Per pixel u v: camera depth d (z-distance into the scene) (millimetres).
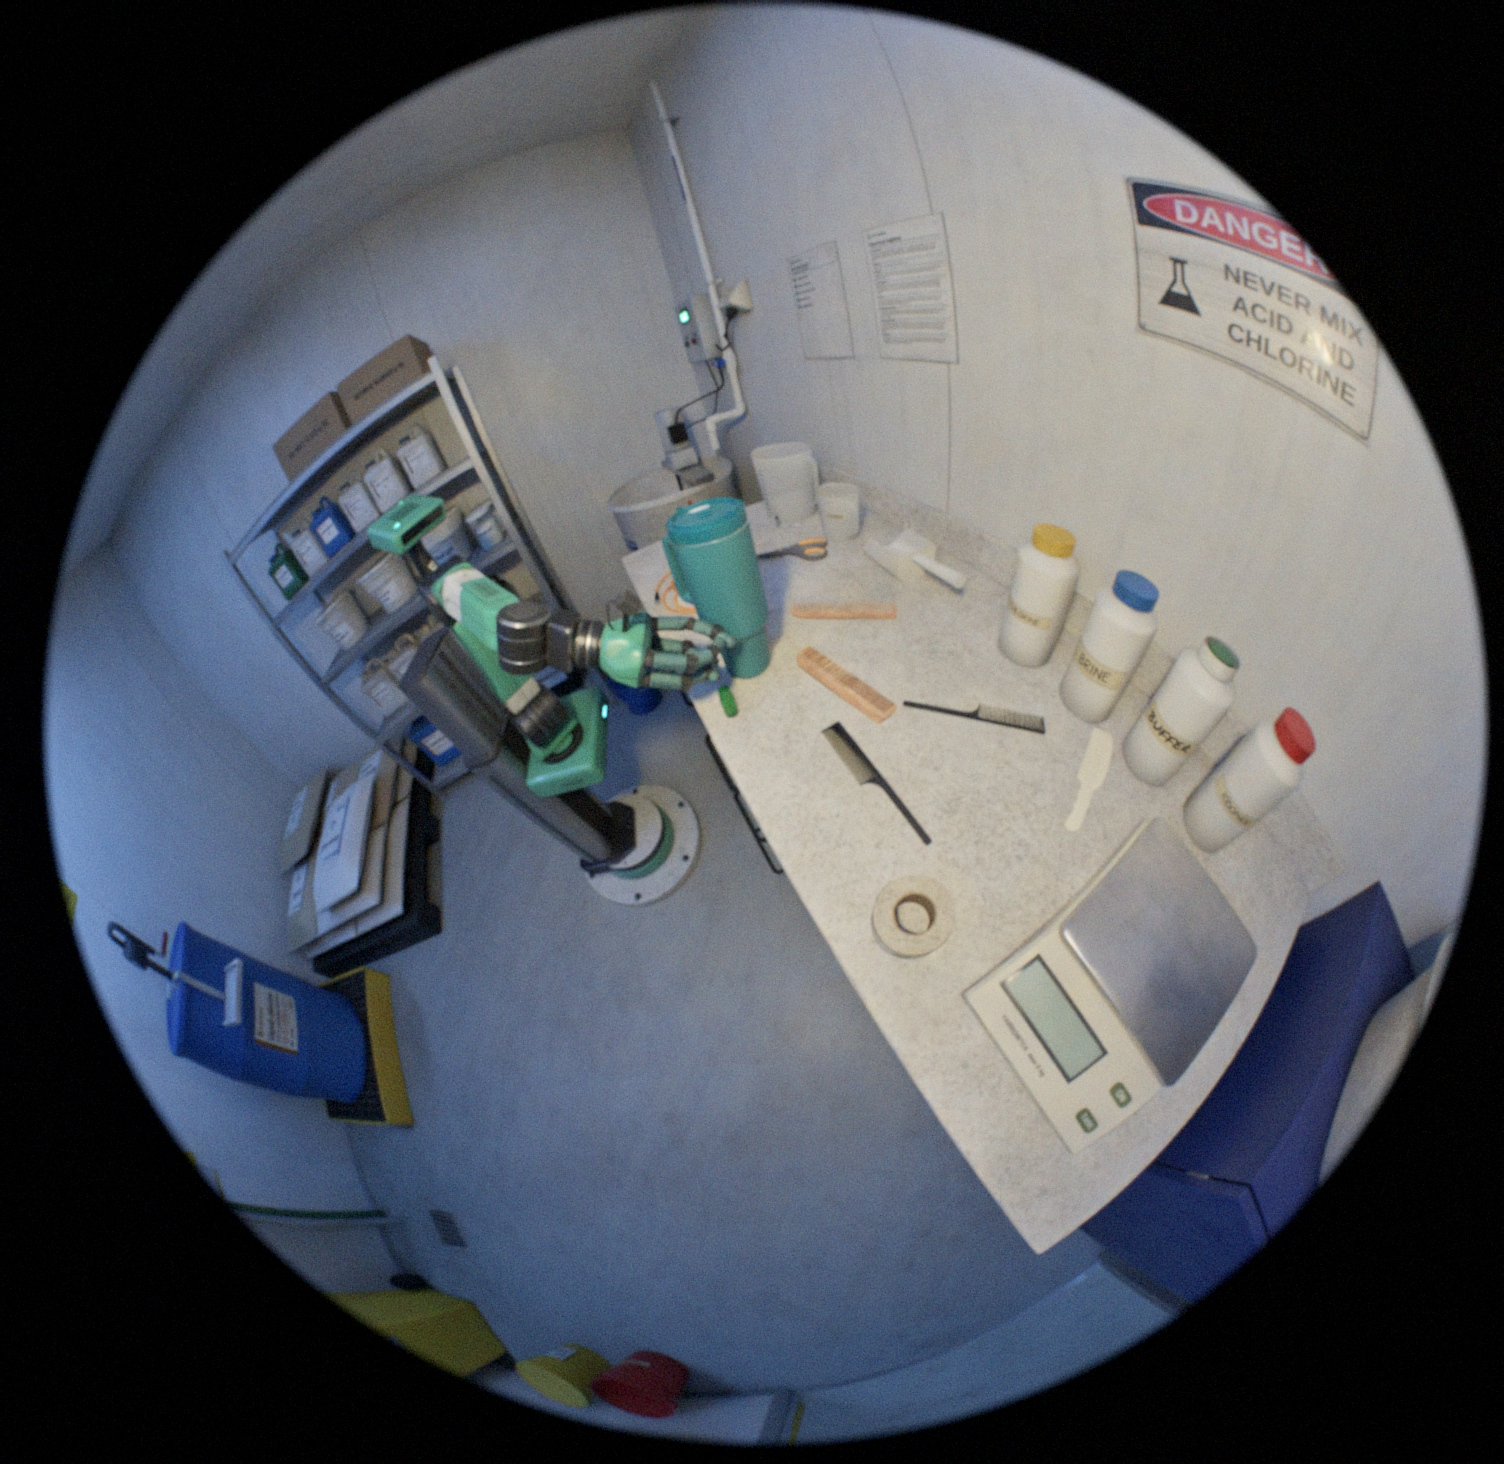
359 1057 734
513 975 1174
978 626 615
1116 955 235
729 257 689
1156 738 347
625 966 1173
